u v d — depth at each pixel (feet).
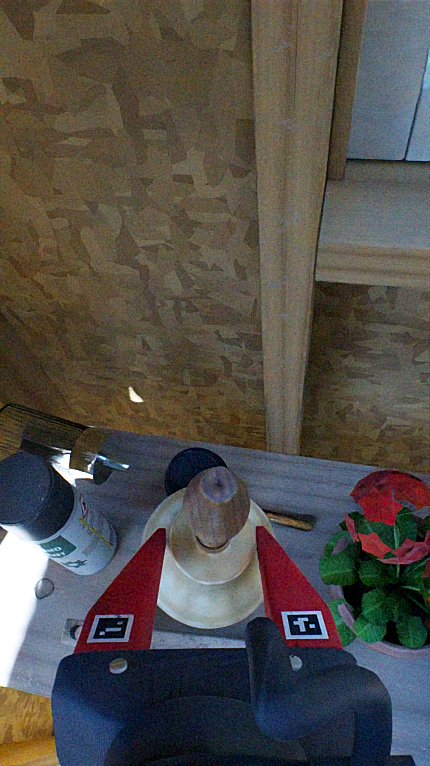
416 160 1.170
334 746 0.518
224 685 0.524
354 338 1.848
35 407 2.511
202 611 0.962
